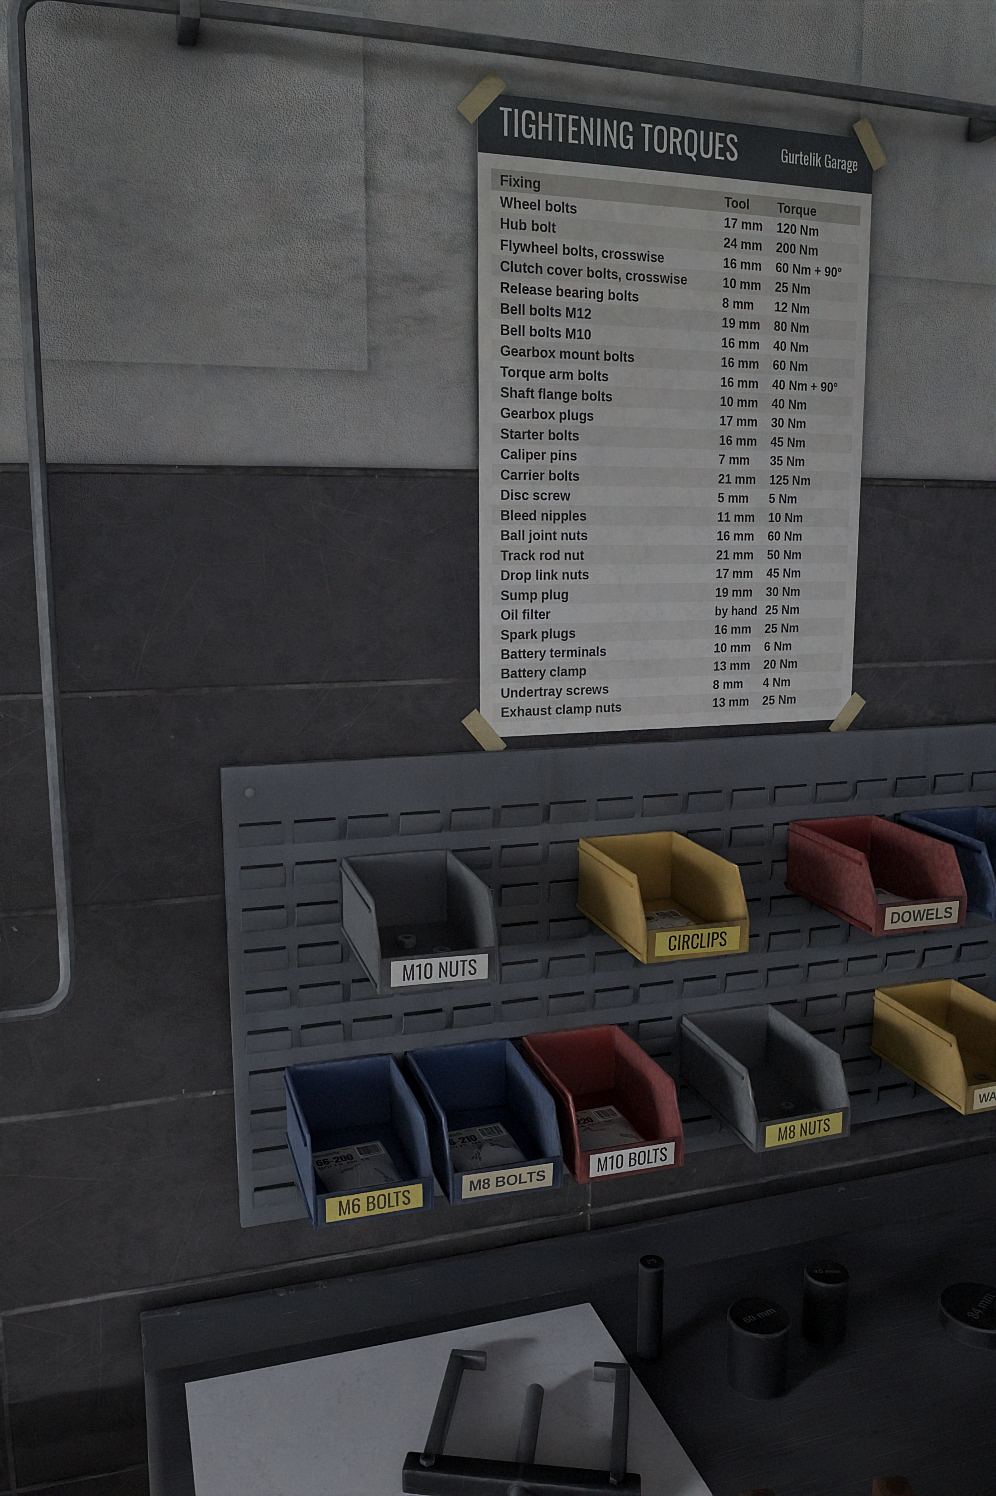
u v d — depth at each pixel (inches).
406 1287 47.65
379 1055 45.96
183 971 43.87
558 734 46.94
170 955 43.64
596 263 44.40
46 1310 44.27
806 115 46.41
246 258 40.98
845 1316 46.34
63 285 39.37
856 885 45.45
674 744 48.03
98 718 41.58
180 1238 45.43
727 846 49.51
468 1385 44.25
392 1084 45.75
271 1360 45.66
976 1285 48.69
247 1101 44.90
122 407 40.53
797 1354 45.90
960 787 52.43
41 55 38.08
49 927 42.16
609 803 47.29
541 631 46.01
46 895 41.96
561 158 43.39
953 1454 40.59
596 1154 42.26
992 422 51.18
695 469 46.91
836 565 49.50
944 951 53.52
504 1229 49.68
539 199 43.38
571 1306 48.95
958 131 48.54
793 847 49.65
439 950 41.97
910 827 50.90
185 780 42.82
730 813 49.31
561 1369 45.12
